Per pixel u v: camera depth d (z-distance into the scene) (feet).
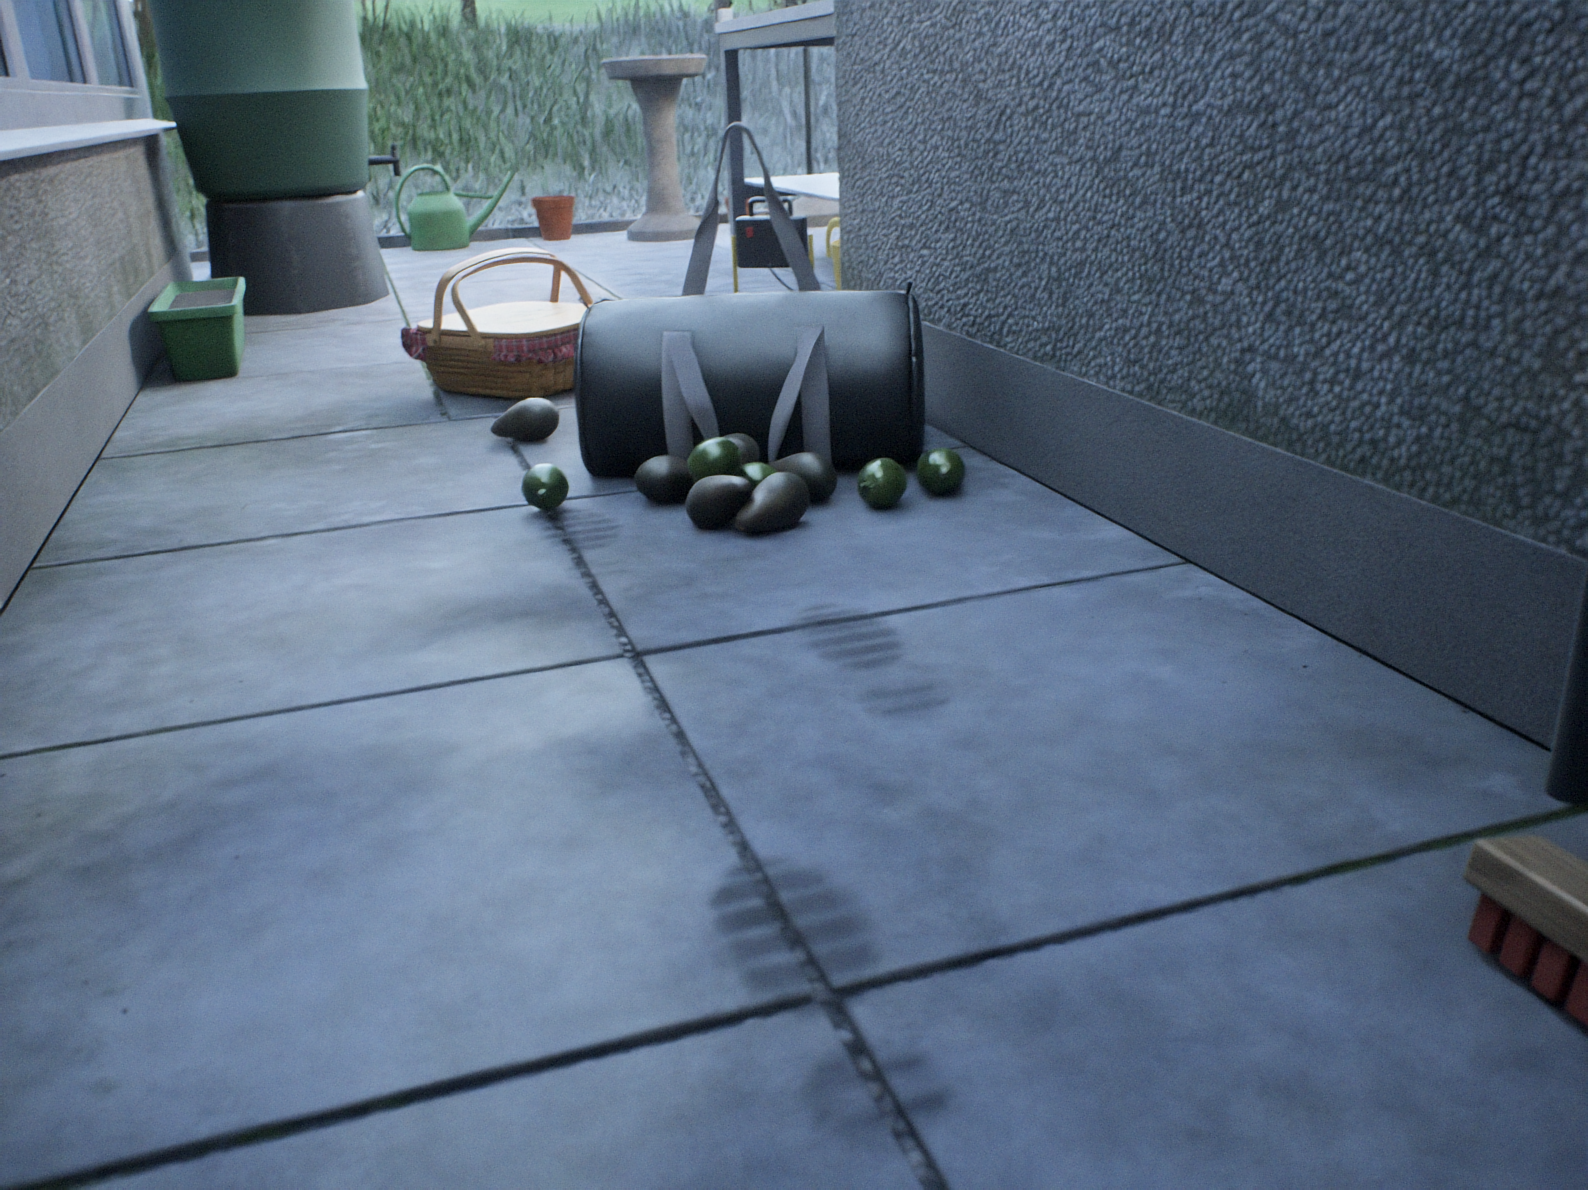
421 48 25.957
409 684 4.203
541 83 24.890
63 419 6.489
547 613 4.730
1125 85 4.917
